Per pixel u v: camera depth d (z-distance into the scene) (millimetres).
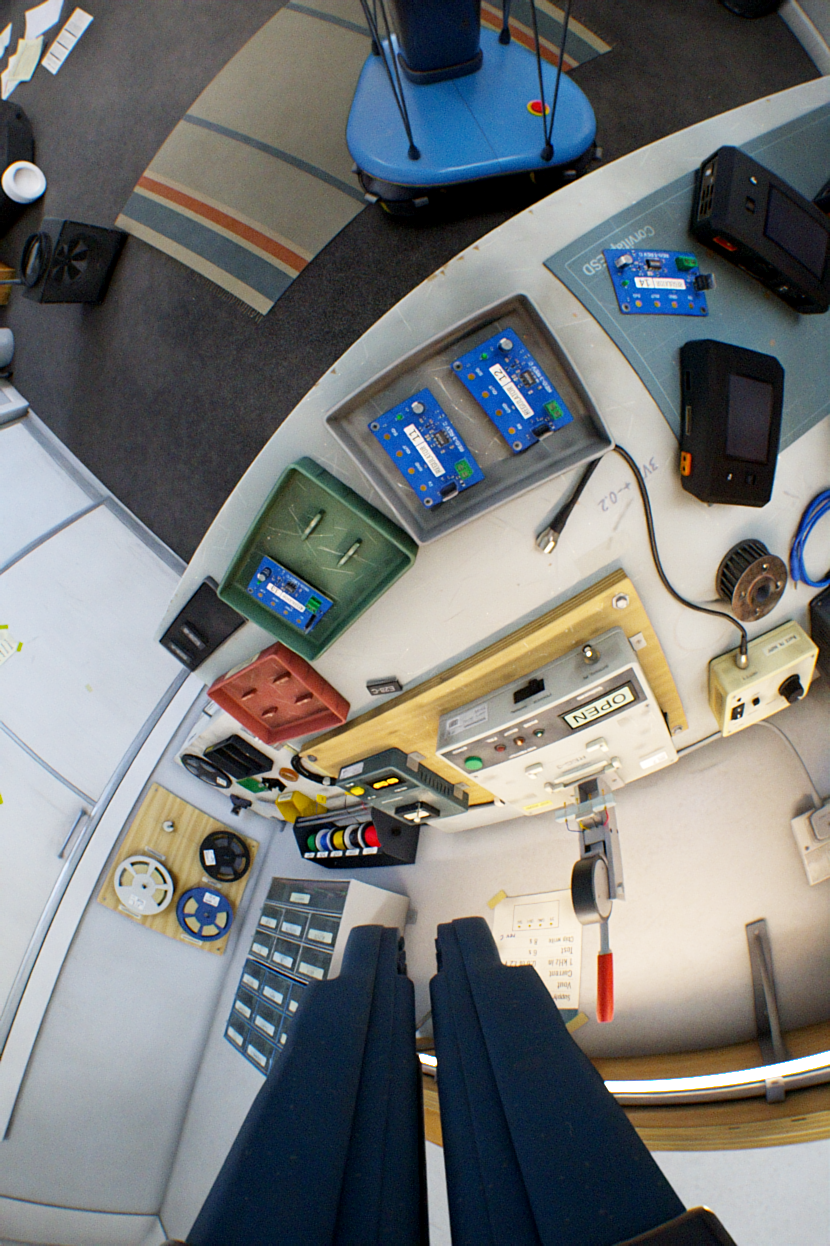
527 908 421
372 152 279
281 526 274
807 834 182
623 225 90
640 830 384
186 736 1091
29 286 354
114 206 375
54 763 705
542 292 139
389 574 284
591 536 240
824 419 112
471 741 313
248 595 324
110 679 977
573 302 139
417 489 229
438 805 444
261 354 847
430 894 562
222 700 422
